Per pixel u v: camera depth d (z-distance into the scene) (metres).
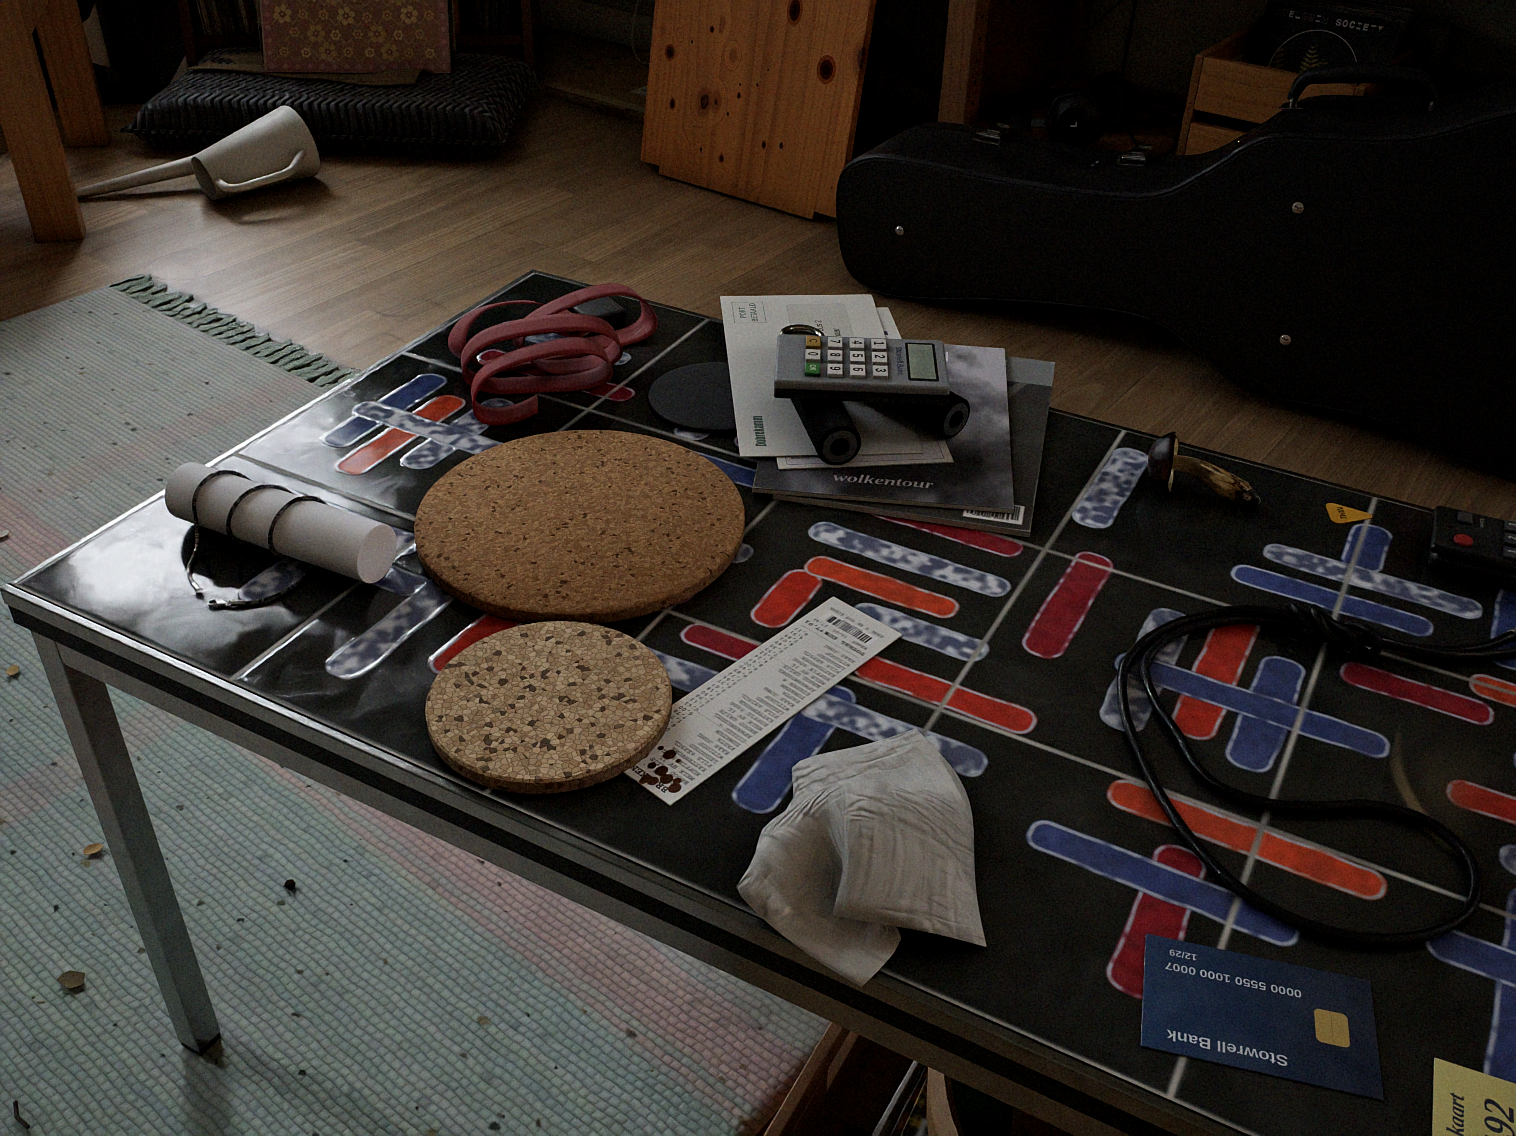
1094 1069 0.510
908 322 1.898
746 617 0.720
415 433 0.860
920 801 0.582
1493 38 1.986
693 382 0.913
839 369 0.834
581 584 0.723
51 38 2.268
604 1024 0.979
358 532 0.715
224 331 1.833
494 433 0.863
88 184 2.241
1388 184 1.509
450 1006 0.989
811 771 0.628
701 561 0.742
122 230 2.095
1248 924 0.566
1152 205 1.672
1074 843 0.599
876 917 0.545
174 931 0.889
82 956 1.017
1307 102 1.639
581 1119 0.920
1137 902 0.573
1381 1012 0.533
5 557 1.411
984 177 1.781
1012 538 0.784
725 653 0.696
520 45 2.699
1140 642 0.703
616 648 0.682
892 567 0.759
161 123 2.336
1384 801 0.624
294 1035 0.967
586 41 2.948
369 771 0.643
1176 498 0.821
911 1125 0.855
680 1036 0.972
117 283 1.938
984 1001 0.532
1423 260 1.527
